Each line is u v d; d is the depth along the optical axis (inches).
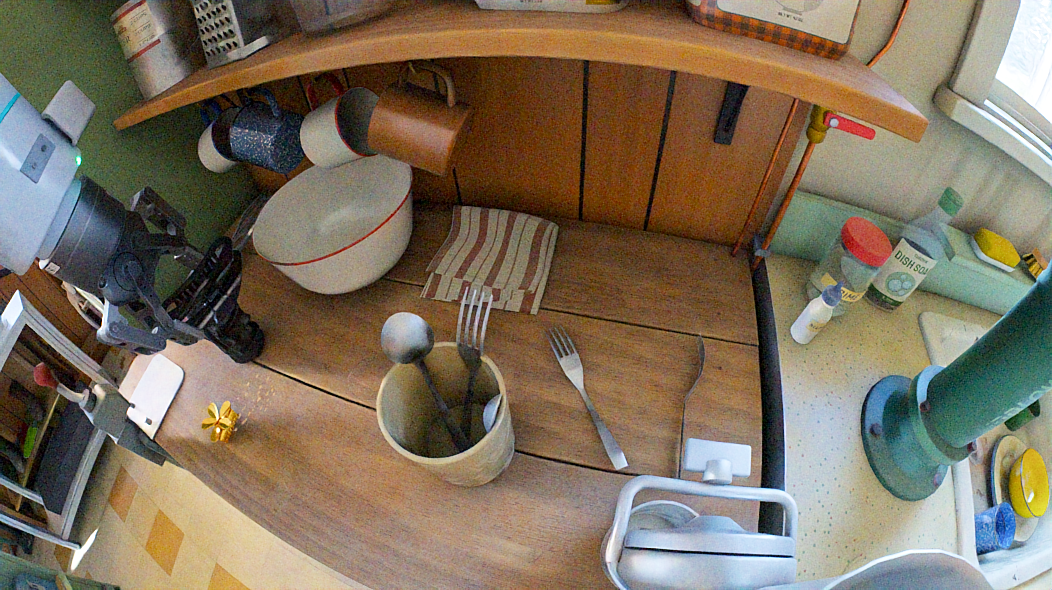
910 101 11.23
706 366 16.82
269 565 35.95
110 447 42.43
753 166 17.43
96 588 20.84
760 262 20.40
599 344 17.84
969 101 9.05
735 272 20.29
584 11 8.93
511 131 19.74
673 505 10.87
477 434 15.12
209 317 10.60
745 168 17.67
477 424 15.40
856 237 13.85
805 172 16.57
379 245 17.16
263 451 14.43
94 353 52.67
